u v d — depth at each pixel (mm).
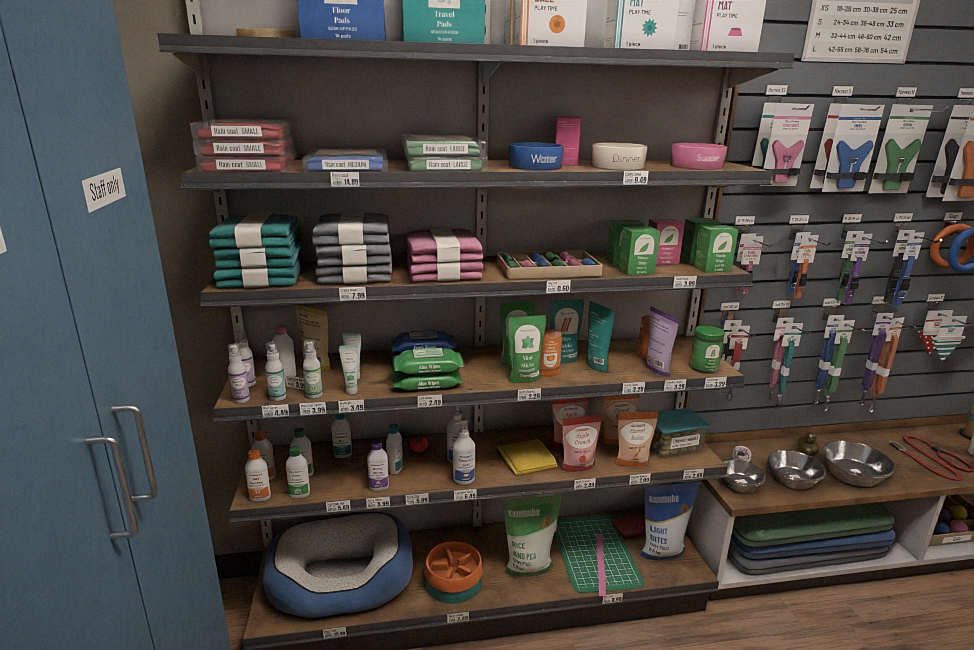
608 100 1812
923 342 2304
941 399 2475
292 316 1889
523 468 1910
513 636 2026
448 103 1740
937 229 2180
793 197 2040
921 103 1995
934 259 2175
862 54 1897
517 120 1789
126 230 1128
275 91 1655
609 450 2045
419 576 2048
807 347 2272
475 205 1859
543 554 2030
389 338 1969
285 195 1756
